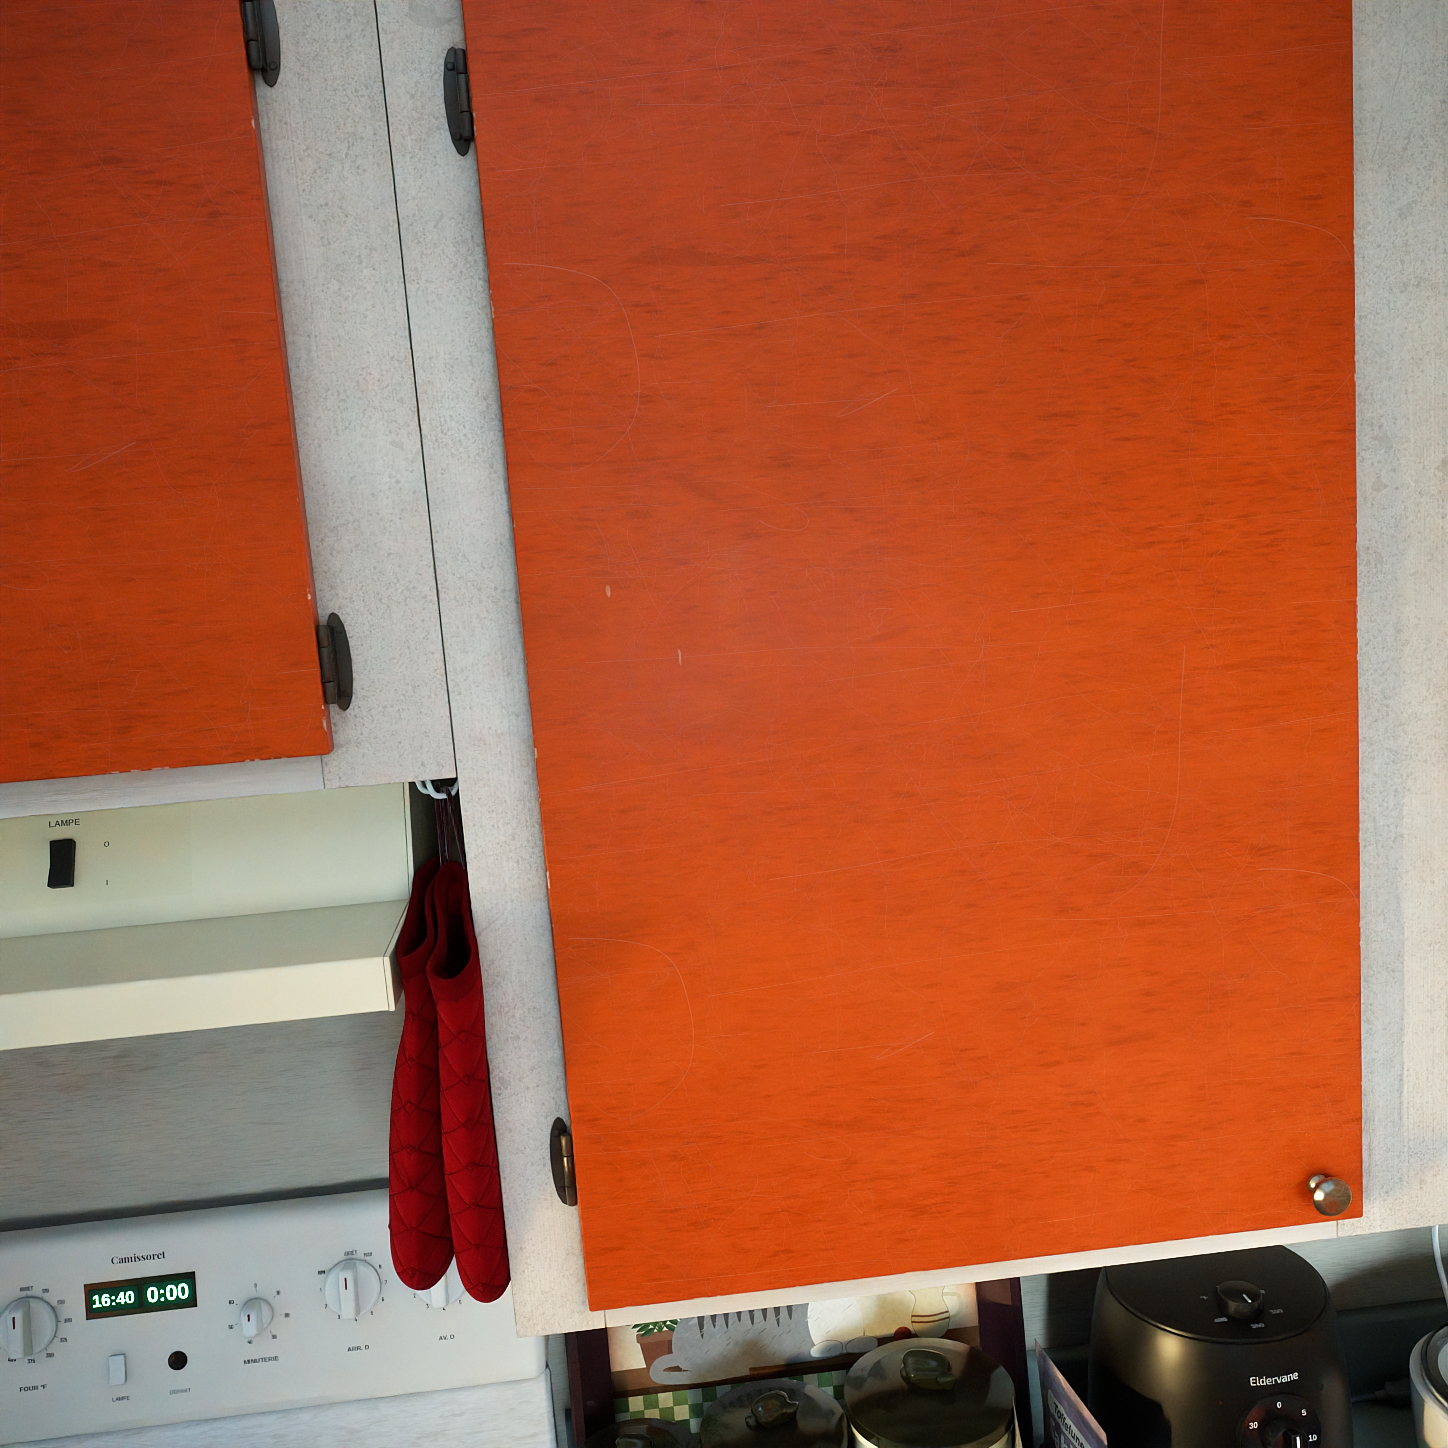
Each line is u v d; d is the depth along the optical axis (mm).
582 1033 902
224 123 805
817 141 837
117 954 890
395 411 855
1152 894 924
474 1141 880
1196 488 889
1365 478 918
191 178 808
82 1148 1311
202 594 841
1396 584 930
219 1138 1322
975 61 839
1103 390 874
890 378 861
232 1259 1276
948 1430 1185
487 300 851
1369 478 918
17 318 810
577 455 850
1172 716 908
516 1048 919
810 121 835
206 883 961
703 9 821
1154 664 902
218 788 877
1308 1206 967
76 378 817
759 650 877
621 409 849
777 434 859
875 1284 966
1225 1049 945
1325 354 884
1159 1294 1220
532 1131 928
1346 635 912
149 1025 838
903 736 894
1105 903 922
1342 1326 1441
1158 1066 942
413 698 880
